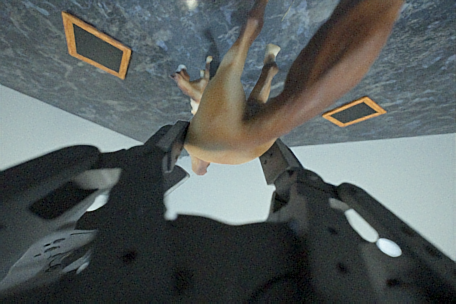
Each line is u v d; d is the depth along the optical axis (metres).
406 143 0.544
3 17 0.298
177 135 0.071
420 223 0.421
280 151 0.079
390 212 0.053
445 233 0.393
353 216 0.492
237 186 0.749
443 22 0.237
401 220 0.051
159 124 0.659
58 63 0.394
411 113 0.435
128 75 0.408
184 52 0.329
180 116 0.579
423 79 0.331
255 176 0.737
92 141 0.696
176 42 0.310
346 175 0.569
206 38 0.296
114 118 0.649
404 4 0.222
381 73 0.328
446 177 0.451
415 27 0.246
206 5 0.247
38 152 0.551
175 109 0.538
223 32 0.283
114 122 0.685
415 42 0.266
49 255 0.080
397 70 0.318
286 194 0.068
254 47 0.303
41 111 0.574
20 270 0.072
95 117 0.658
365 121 0.491
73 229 0.079
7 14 0.292
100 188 0.056
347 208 0.060
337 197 0.061
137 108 0.557
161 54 0.339
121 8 0.263
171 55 0.339
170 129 0.075
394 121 0.477
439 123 0.464
